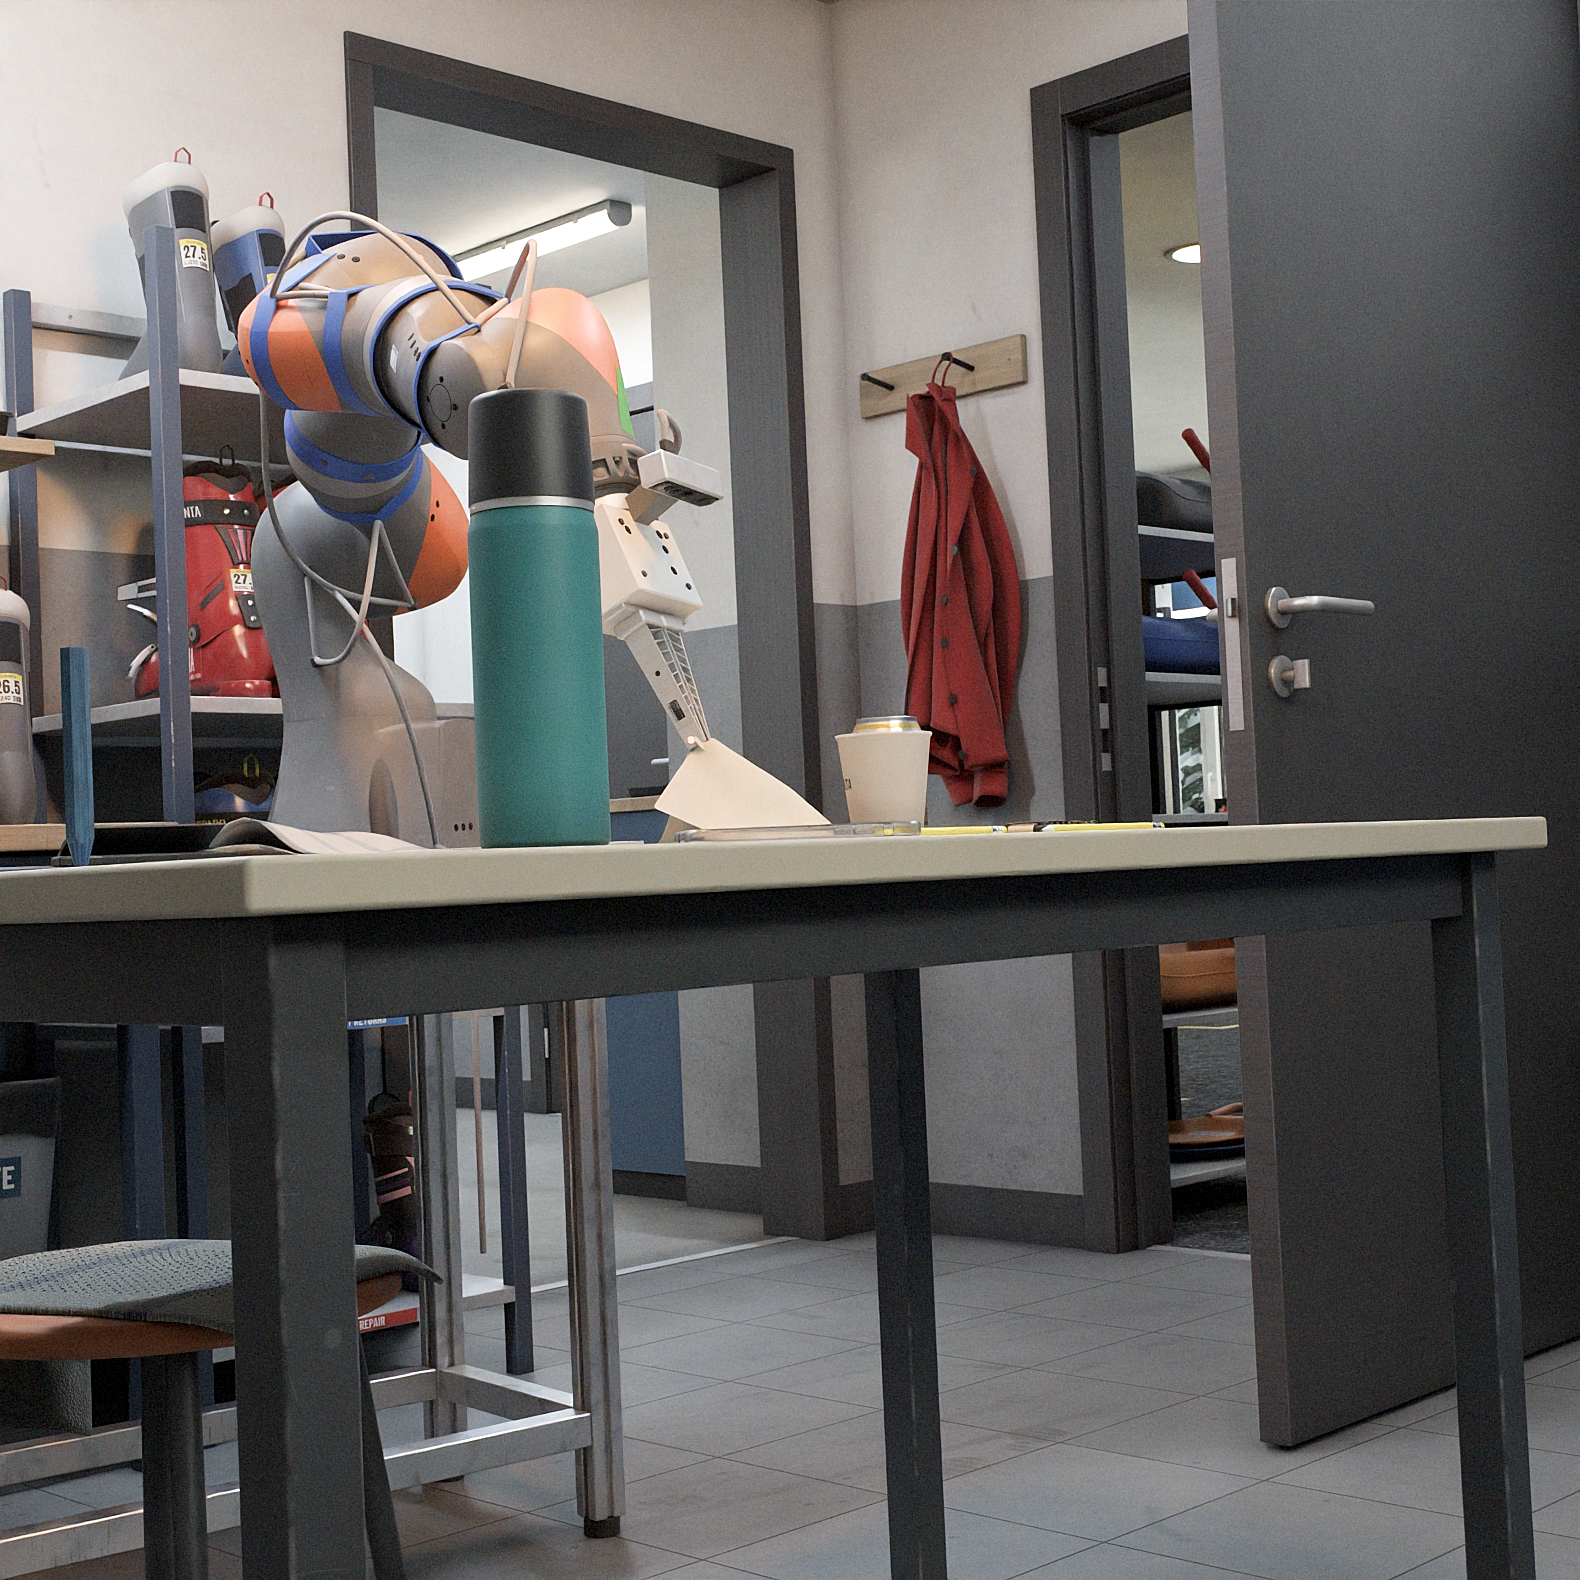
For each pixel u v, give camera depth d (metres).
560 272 6.696
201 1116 3.050
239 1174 1.009
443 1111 2.830
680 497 1.877
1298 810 2.860
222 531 3.237
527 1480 2.796
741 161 4.504
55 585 3.440
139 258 3.268
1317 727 2.903
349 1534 1.005
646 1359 3.463
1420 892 1.753
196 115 3.656
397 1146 3.403
